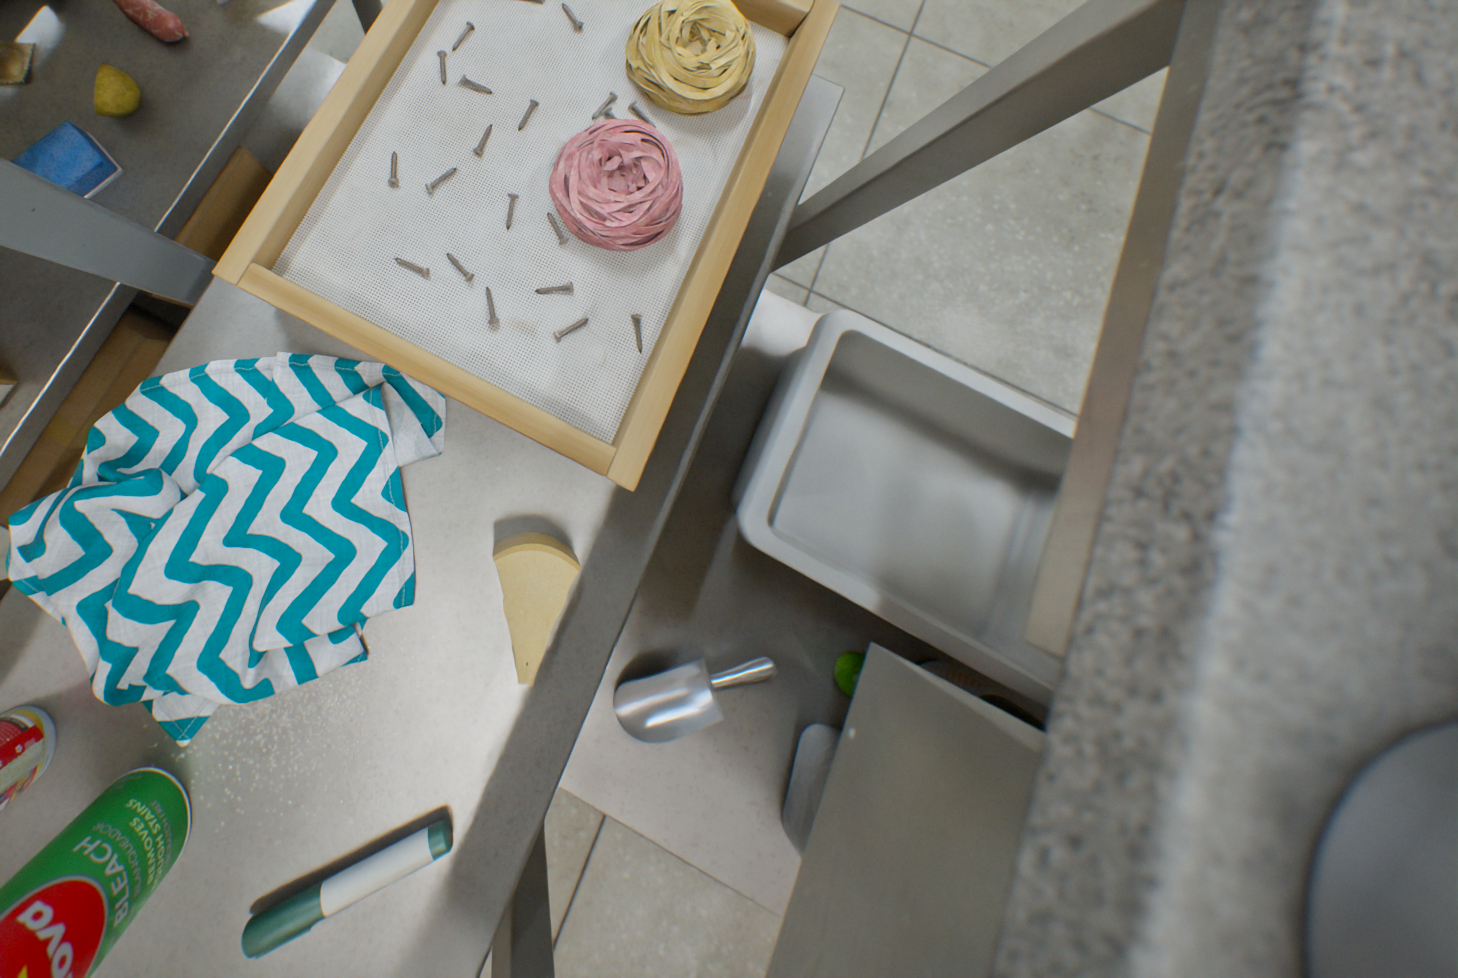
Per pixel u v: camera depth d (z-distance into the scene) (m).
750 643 0.728
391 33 0.385
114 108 0.525
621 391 0.358
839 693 0.715
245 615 0.368
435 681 0.371
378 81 0.394
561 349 0.364
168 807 0.339
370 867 0.336
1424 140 0.138
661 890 0.837
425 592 0.384
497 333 0.366
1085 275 1.066
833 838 0.237
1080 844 0.116
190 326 0.425
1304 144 0.139
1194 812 0.105
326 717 0.366
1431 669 0.111
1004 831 0.180
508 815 0.355
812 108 0.473
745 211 0.357
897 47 1.178
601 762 0.695
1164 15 0.245
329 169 0.386
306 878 0.346
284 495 0.384
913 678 0.237
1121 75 0.277
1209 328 0.138
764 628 0.732
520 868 0.348
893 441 0.785
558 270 0.376
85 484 0.382
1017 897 0.122
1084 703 0.126
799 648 0.727
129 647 0.337
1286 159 0.140
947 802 0.201
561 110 0.404
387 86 0.407
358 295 0.370
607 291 0.373
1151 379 0.145
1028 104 0.314
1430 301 0.128
